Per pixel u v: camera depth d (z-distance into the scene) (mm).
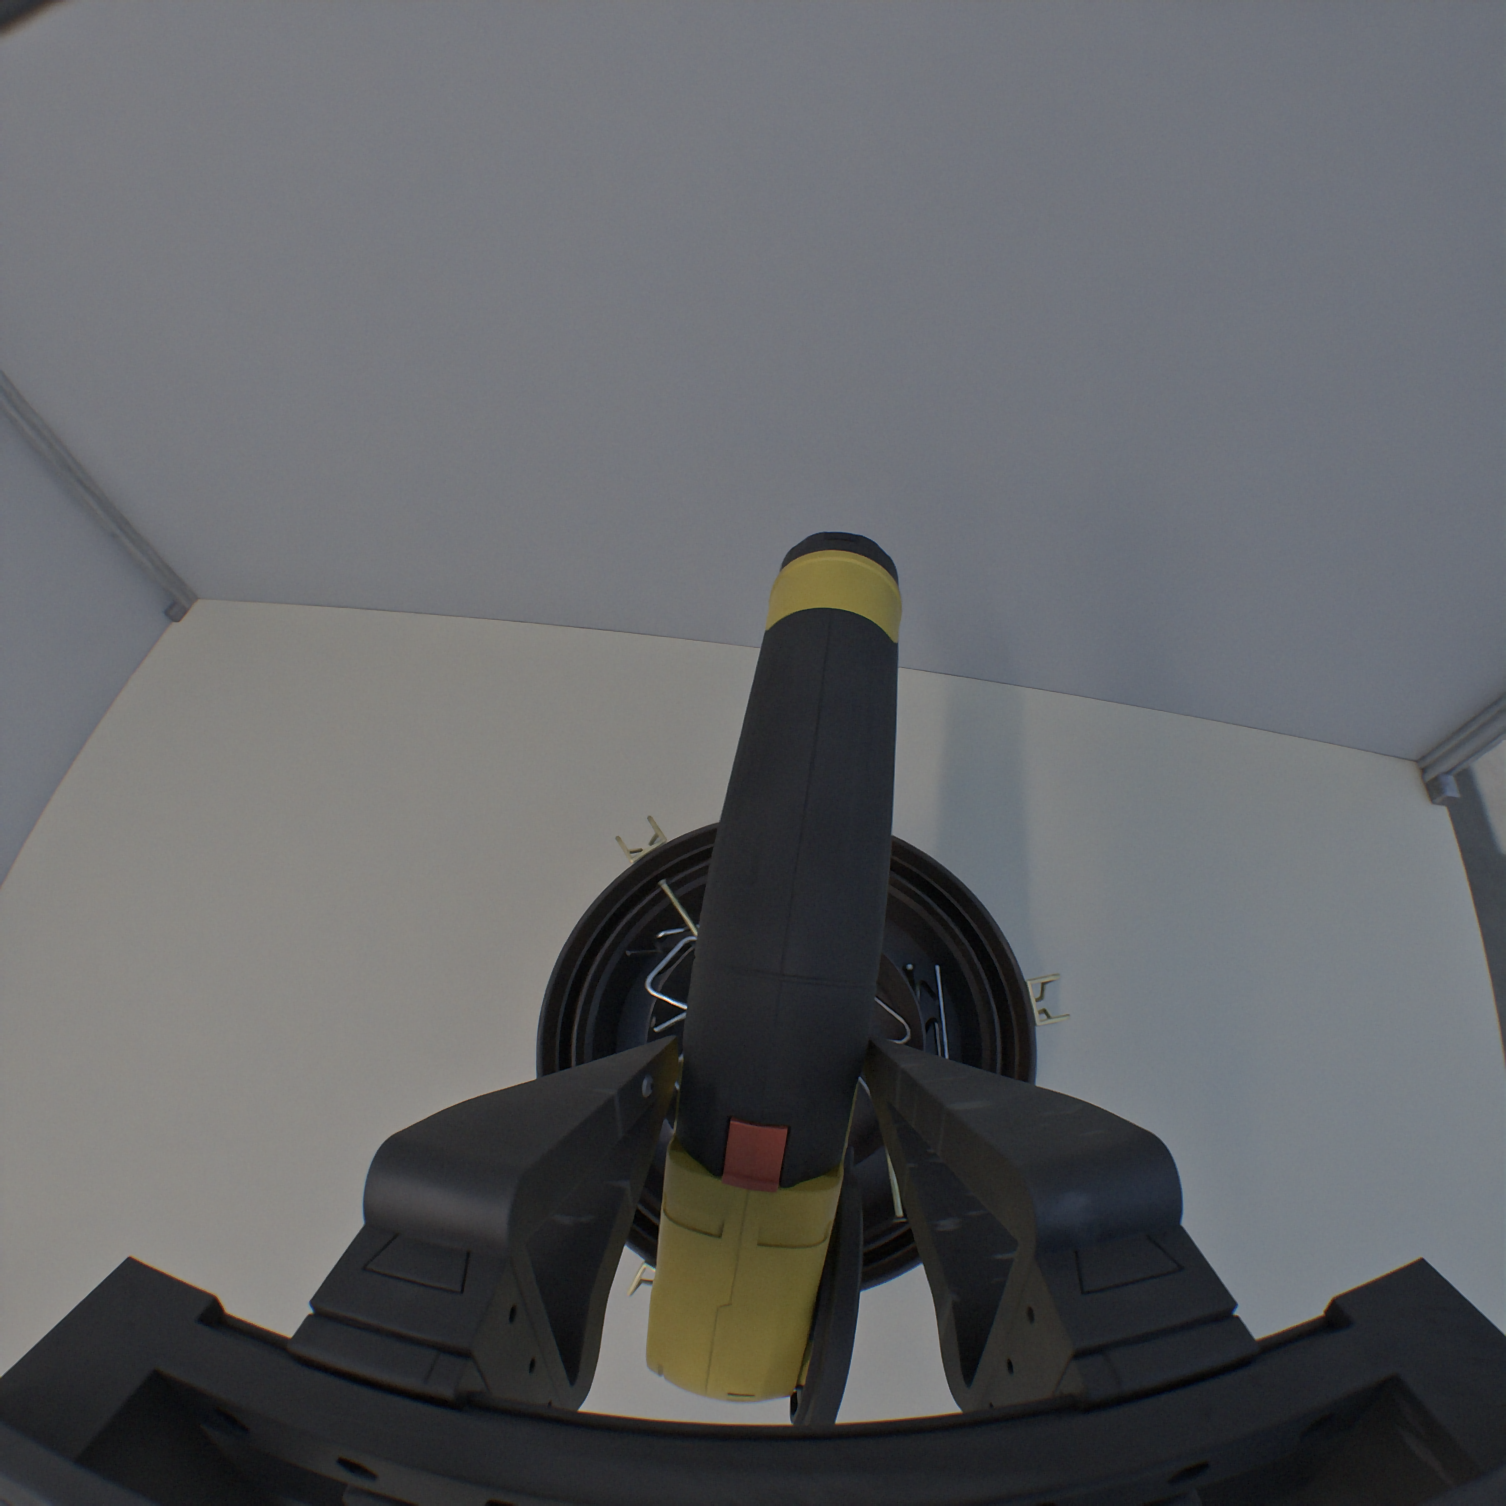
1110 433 238
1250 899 308
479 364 278
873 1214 233
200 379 298
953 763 378
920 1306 219
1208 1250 210
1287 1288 188
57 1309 188
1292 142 115
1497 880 870
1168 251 165
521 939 336
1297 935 291
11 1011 304
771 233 202
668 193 193
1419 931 275
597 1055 270
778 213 194
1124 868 329
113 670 488
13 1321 176
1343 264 139
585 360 269
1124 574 303
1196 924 305
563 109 165
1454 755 300
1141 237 164
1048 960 306
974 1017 266
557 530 380
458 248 221
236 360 284
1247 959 289
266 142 170
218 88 144
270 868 371
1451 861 294
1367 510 215
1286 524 241
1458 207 103
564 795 387
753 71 148
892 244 196
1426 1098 221
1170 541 275
